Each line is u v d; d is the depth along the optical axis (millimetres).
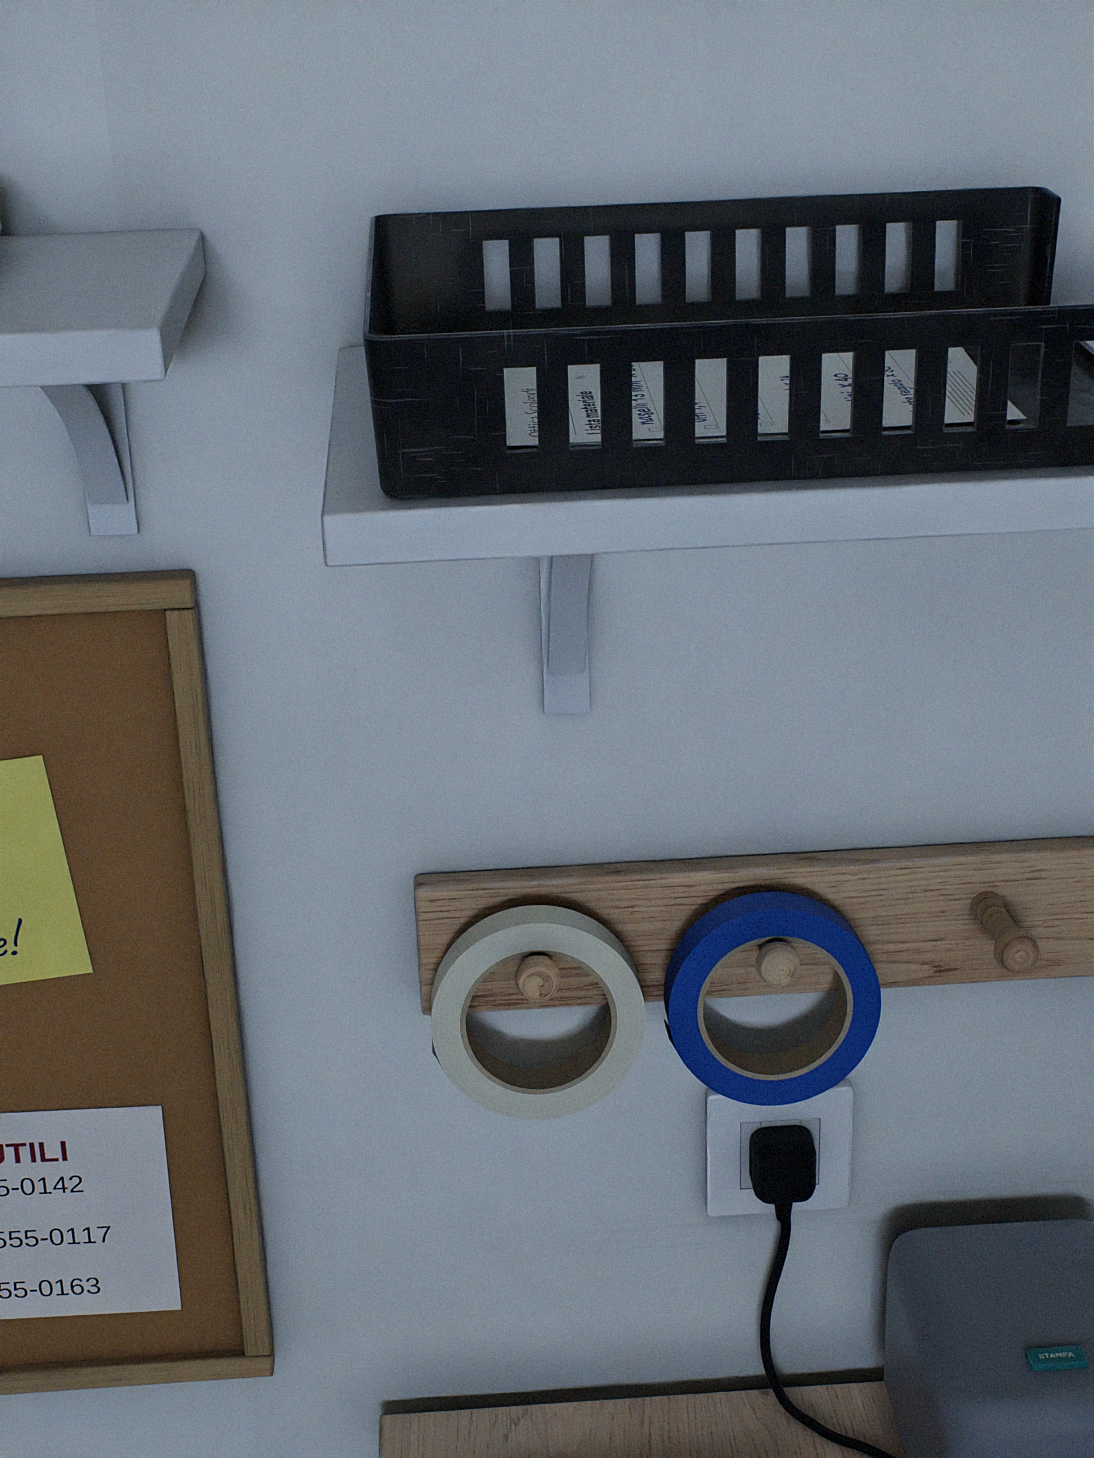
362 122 1033
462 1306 1312
